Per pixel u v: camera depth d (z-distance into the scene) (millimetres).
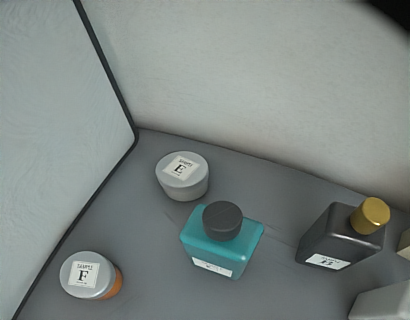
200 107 401
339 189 395
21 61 207
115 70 381
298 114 323
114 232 419
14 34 177
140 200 435
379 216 199
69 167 364
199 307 356
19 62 206
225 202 225
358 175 371
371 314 248
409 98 197
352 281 335
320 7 155
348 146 328
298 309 334
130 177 456
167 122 477
